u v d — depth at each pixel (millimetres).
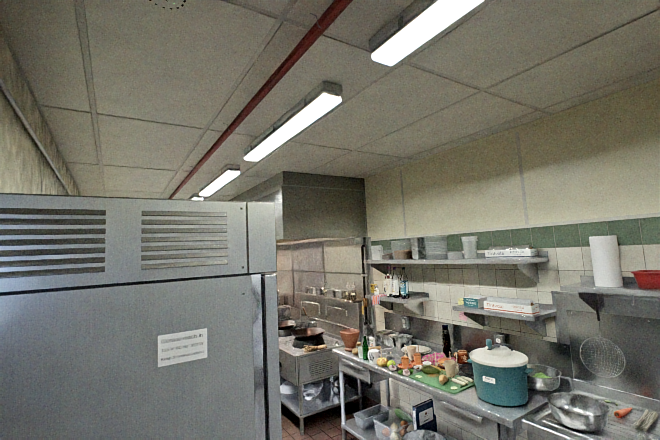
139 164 3004
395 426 3027
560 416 1731
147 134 2303
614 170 2025
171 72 1555
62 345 700
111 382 737
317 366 3622
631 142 1960
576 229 2188
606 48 1541
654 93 1879
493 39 1431
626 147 1979
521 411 1920
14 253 675
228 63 1507
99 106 1855
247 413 882
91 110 1911
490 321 2679
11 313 665
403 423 3075
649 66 1725
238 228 924
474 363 2110
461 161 2921
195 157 2879
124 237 780
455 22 1309
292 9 1196
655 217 1869
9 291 667
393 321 3603
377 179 3853
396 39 1258
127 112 1948
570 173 2221
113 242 768
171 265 823
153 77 1590
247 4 1167
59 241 714
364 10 1218
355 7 1201
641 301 1915
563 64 1662
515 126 2525
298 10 1201
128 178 3483
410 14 1193
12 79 1384
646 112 1906
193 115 2034
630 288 1775
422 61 1572
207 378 840
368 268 3935
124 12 1167
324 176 3753
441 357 2791
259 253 948
